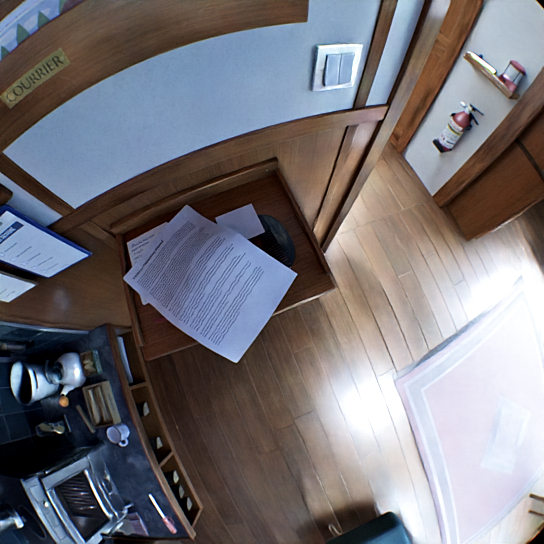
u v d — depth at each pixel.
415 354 1.210
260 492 1.026
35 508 0.306
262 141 0.403
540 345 1.092
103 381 0.973
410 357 1.208
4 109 0.108
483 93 0.738
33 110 0.130
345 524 0.912
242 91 0.299
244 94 0.306
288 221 0.470
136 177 0.367
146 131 0.300
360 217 1.480
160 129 0.308
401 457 1.028
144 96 0.247
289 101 0.344
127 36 0.122
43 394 0.836
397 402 1.137
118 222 0.448
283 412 1.172
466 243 1.388
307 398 1.187
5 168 0.207
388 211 1.485
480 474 0.876
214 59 0.236
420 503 0.894
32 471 0.441
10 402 0.719
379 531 0.677
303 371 1.233
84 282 0.616
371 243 1.424
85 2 0.076
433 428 1.056
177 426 1.165
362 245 1.424
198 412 1.189
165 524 0.736
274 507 0.989
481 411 1.037
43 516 0.313
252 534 0.925
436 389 1.129
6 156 0.196
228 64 0.250
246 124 0.365
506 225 1.412
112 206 0.395
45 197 0.297
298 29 0.223
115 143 0.292
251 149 0.413
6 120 0.118
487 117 0.797
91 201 0.361
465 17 0.502
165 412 1.191
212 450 1.118
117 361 1.003
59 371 0.861
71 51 0.107
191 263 0.418
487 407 1.038
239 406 1.193
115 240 0.503
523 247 1.345
